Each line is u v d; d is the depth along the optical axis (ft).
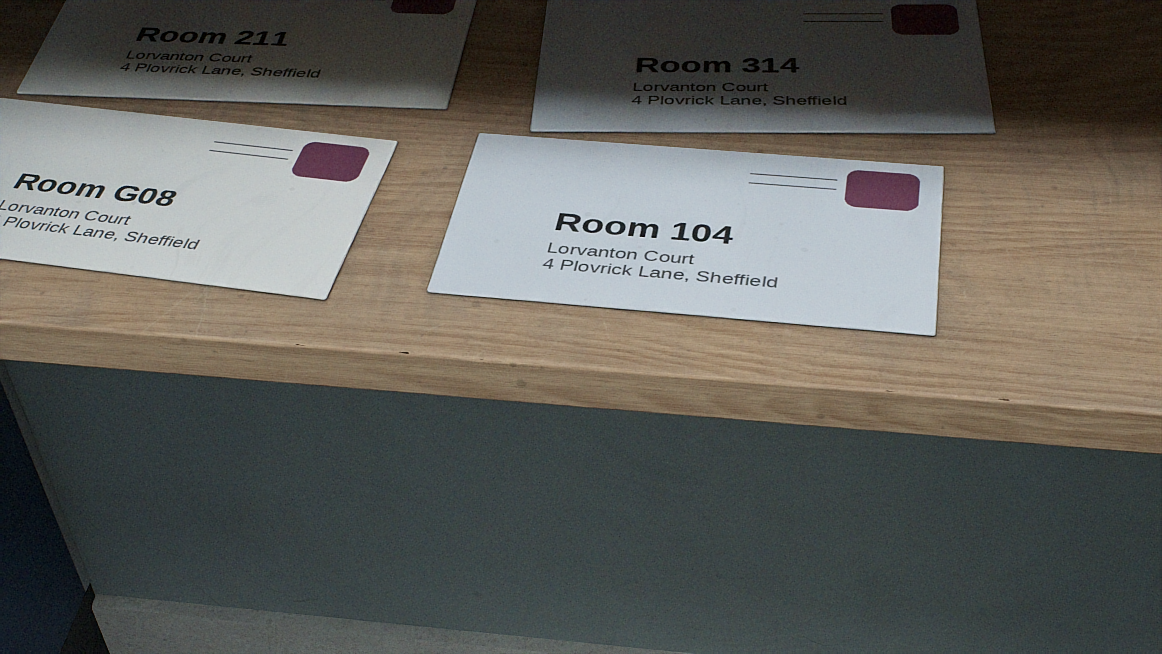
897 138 2.810
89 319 2.612
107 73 3.015
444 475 4.614
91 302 2.637
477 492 4.643
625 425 4.372
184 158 2.849
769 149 2.806
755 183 2.741
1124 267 2.585
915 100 2.863
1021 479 4.293
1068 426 2.434
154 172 2.828
